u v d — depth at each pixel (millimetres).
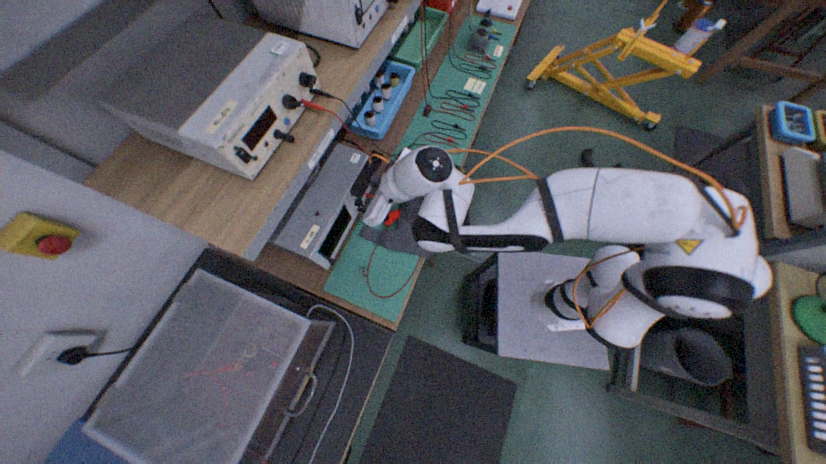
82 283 614
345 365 739
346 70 605
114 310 700
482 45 1199
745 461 1270
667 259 356
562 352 909
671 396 1370
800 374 747
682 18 2355
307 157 517
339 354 749
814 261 859
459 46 1215
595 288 650
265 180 499
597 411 1348
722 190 329
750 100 2106
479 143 1969
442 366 1424
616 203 341
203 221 469
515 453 1287
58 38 432
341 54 625
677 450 1287
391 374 1415
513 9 1281
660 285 352
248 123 430
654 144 1955
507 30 1254
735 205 345
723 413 1195
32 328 561
